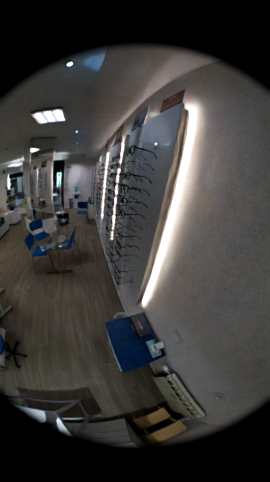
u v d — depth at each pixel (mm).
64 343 1132
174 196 641
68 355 1000
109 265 2662
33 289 1693
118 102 733
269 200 217
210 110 263
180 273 654
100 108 843
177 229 652
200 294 522
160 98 498
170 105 376
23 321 1106
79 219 4910
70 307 1676
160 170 582
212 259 461
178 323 671
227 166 327
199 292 529
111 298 2039
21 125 733
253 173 242
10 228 3262
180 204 607
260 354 172
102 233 3328
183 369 574
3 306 1080
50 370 691
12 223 3489
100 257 2989
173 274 712
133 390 759
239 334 299
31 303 1444
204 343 461
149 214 740
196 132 393
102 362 1058
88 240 3576
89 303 1846
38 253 1983
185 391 446
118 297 2087
